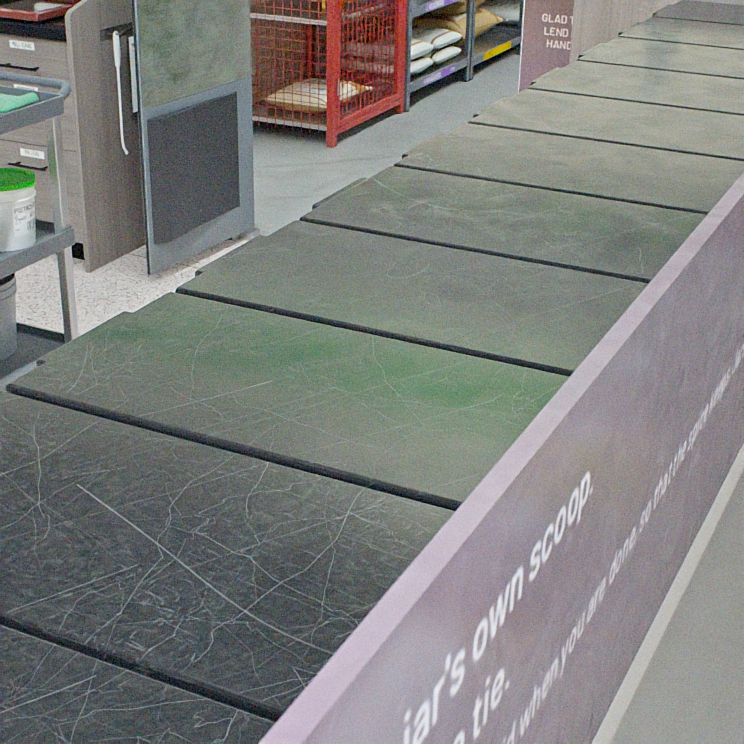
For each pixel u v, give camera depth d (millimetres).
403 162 1037
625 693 403
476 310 762
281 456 600
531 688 287
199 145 4865
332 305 765
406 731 215
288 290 785
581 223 908
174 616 487
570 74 1338
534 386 671
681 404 382
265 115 6769
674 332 350
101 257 5007
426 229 891
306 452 603
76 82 4661
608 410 299
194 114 4793
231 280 798
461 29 8113
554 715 314
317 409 643
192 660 463
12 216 3613
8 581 505
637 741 383
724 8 1714
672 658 419
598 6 1855
